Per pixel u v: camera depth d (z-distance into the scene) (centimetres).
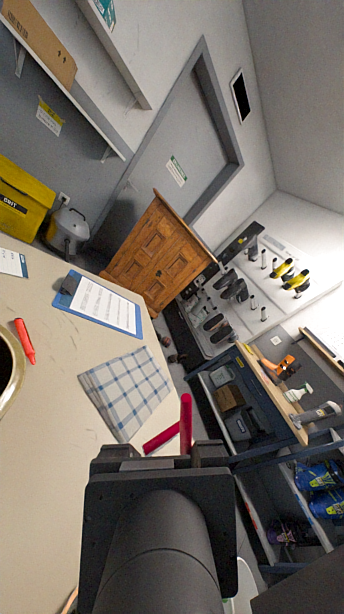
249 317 196.0
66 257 149.3
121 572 6.9
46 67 95.0
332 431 127.4
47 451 26.7
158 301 204.6
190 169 199.5
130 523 8.8
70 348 40.5
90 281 62.6
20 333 33.5
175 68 127.9
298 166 175.9
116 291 72.3
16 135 126.2
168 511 9.0
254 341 198.7
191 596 6.2
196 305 256.1
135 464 11.7
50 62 96.0
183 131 172.3
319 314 164.7
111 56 112.4
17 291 39.9
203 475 10.8
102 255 241.3
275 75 132.1
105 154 149.6
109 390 40.2
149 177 191.7
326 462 116.8
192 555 7.5
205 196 220.4
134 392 45.3
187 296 270.3
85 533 9.9
